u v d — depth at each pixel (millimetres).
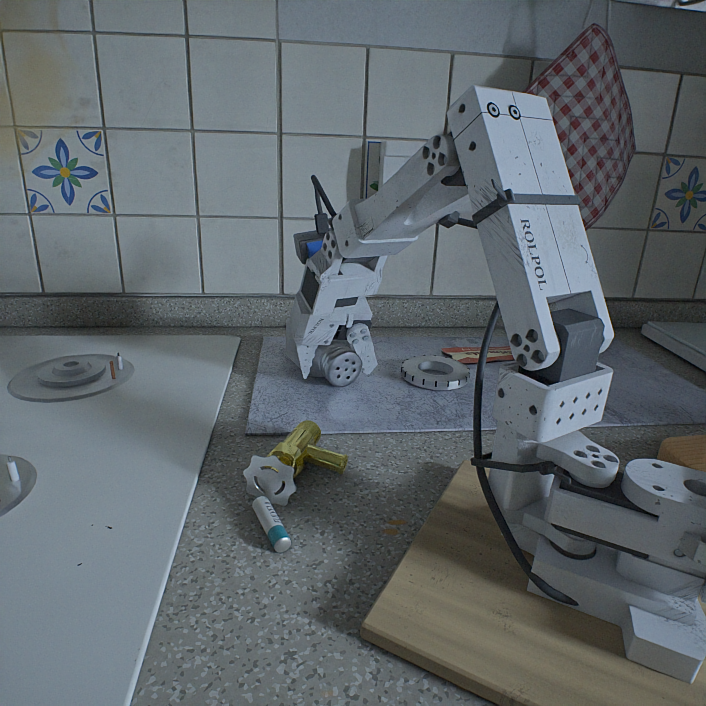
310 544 297
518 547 258
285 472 319
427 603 246
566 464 241
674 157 652
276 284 658
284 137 594
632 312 719
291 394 478
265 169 604
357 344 456
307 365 479
